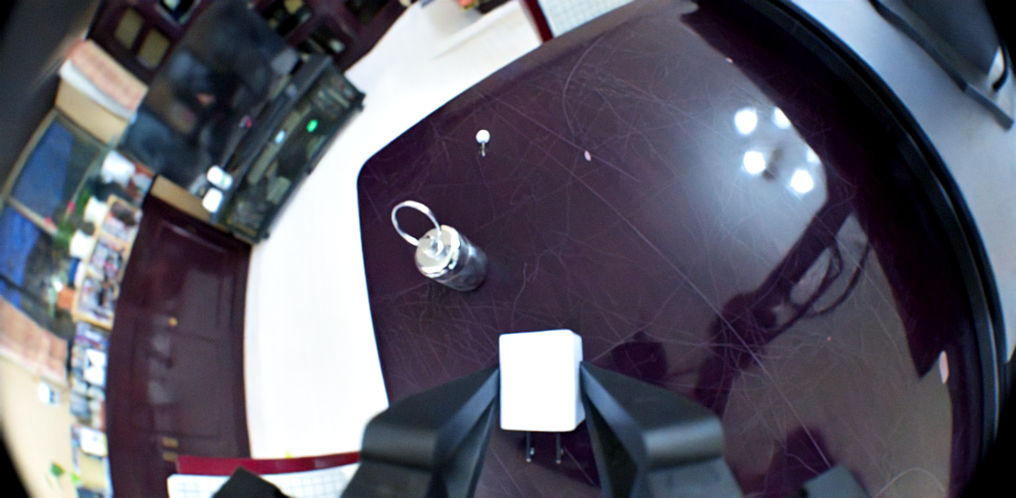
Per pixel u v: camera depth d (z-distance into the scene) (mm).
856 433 60
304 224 1367
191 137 1039
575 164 179
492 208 191
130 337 673
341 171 1397
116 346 586
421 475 56
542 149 193
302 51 1835
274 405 997
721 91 156
